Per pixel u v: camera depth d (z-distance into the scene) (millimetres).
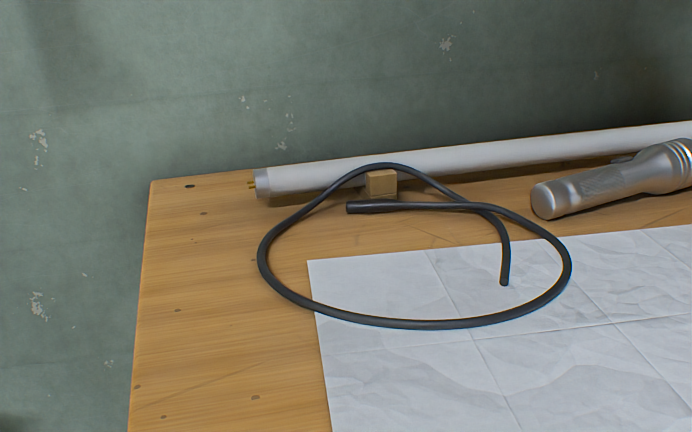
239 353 356
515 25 680
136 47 604
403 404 306
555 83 716
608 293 391
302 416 304
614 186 507
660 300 379
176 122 639
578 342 345
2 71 583
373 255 460
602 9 696
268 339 368
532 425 286
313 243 488
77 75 601
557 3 682
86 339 704
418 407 304
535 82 710
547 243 463
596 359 329
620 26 708
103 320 700
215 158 662
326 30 639
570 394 305
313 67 650
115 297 693
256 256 472
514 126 725
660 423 280
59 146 621
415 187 590
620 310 372
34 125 608
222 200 584
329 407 307
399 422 294
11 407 714
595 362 327
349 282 424
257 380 332
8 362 693
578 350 338
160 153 647
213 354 356
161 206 578
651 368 318
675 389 301
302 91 656
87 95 610
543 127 734
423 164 560
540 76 709
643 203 527
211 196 596
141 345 368
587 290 396
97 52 597
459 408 301
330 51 647
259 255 455
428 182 549
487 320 363
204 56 622
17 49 579
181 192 610
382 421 296
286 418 303
